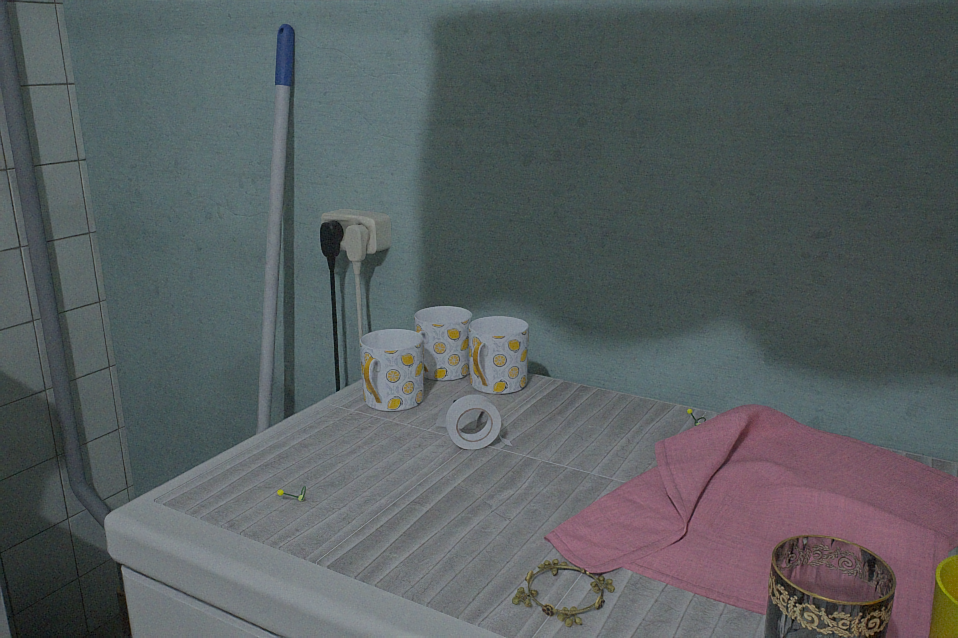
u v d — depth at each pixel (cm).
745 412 94.6
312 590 70.6
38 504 175.4
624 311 120.2
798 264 106.1
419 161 131.1
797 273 106.5
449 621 66.8
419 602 68.8
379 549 75.9
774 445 95.4
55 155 166.9
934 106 94.0
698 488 83.2
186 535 78.6
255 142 147.6
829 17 96.9
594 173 116.8
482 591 70.0
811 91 100.0
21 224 162.9
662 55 107.7
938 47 92.3
